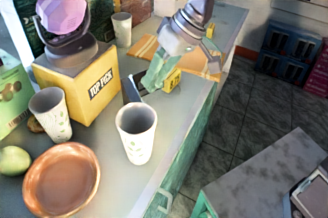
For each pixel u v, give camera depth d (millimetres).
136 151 390
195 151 946
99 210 360
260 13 1568
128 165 430
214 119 1294
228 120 1292
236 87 1534
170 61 429
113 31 806
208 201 582
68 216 326
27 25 472
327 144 1171
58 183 380
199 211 671
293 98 1475
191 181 996
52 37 554
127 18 753
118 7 780
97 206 365
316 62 1394
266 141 1181
